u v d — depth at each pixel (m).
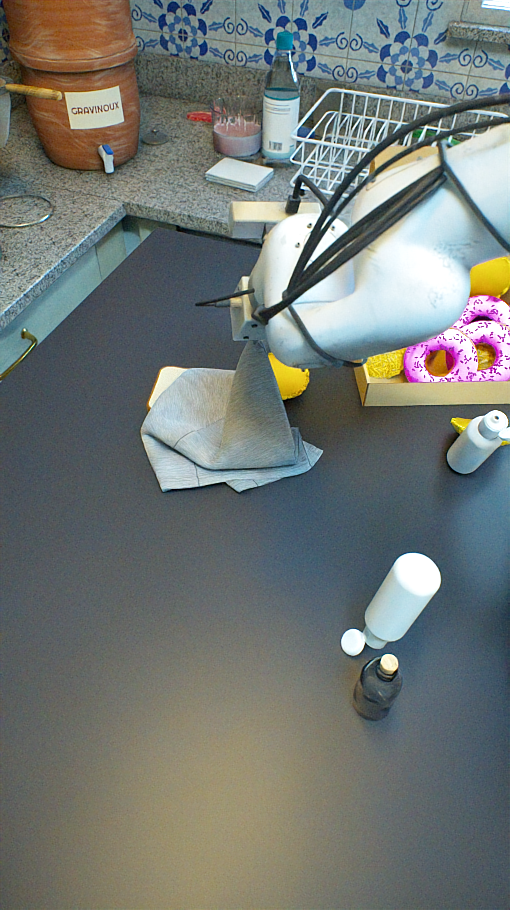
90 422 0.864
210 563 0.716
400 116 1.548
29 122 1.575
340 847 0.530
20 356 1.111
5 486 0.784
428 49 1.446
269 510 0.770
